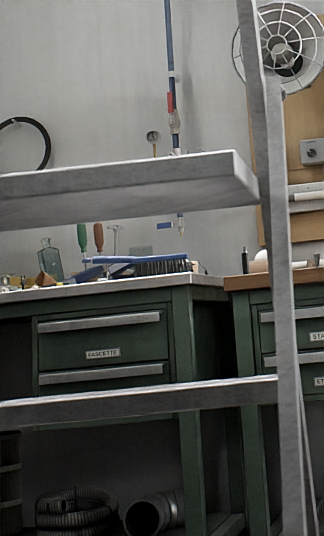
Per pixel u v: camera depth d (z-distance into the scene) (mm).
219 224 3240
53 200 934
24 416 1073
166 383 2534
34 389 2579
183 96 3378
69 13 3526
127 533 2651
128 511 2692
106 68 3448
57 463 3110
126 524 2668
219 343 3052
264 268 2680
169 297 2587
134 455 3083
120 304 2601
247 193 1018
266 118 1071
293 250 3182
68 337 2603
